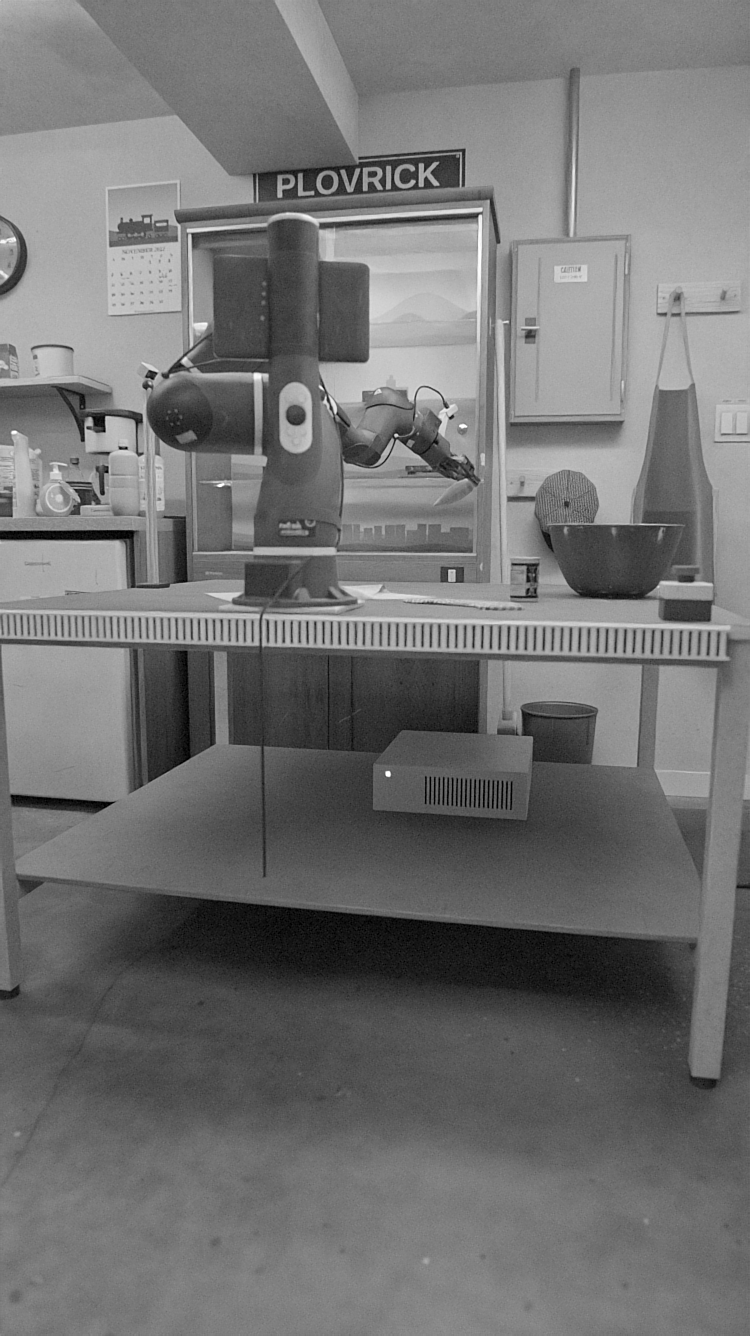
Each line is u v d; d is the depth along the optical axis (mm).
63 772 2646
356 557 2593
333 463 1396
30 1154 1153
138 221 2943
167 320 2980
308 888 1502
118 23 1986
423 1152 1169
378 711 2638
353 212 2449
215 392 1378
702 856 2290
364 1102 1277
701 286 2617
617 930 1340
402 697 2617
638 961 1718
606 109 2612
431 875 1565
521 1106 1268
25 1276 951
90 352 3052
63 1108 1252
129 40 2058
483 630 1237
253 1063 1373
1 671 1497
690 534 2725
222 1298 929
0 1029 1457
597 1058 1389
